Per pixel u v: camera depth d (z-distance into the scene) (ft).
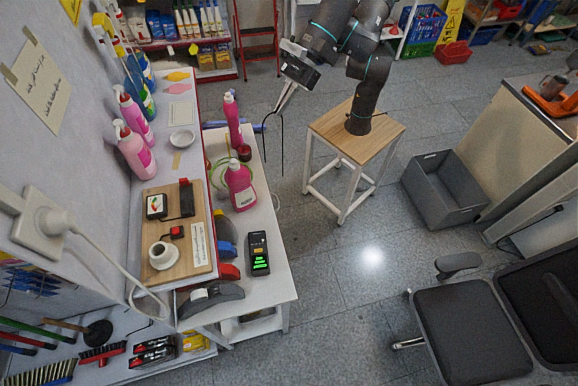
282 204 7.201
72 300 4.645
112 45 2.297
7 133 1.266
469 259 4.371
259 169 4.055
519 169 5.707
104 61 2.494
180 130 2.792
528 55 11.562
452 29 11.002
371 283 6.187
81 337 4.998
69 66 1.898
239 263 3.290
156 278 2.002
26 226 1.219
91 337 4.766
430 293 4.700
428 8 11.140
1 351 4.857
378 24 3.002
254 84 9.826
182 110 3.042
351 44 2.955
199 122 2.958
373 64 4.274
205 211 2.348
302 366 5.281
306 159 6.216
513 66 11.088
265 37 10.331
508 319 4.555
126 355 4.873
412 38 10.374
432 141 8.648
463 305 4.612
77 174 1.722
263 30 8.952
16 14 1.504
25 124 1.384
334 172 7.831
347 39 2.934
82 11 2.282
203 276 2.082
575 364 3.910
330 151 8.249
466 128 9.031
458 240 6.842
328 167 7.348
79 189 1.710
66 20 1.998
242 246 3.406
